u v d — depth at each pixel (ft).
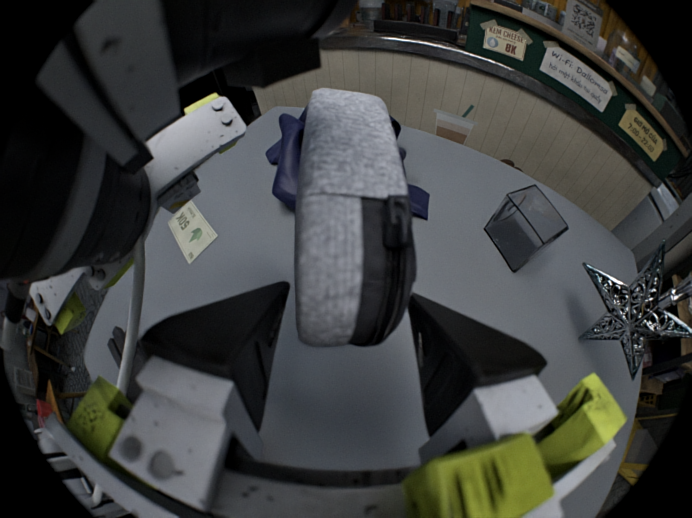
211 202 1.126
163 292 0.872
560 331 0.682
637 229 1.286
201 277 0.902
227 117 0.283
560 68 0.712
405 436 0.585
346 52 1.484
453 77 1.342
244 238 0.987
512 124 1.415
